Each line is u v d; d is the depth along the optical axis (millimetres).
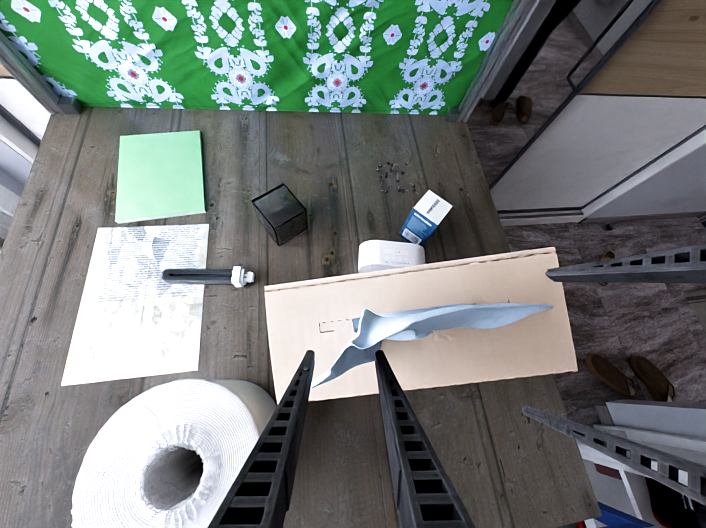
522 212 1782
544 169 1394
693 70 974
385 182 722
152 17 549
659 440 1145
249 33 593
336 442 496
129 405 311
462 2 587
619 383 1447
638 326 1666
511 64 823
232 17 564
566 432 145
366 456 494
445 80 743
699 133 1282
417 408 533
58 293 529
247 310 560
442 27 626
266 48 622
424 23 614
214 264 587
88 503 276
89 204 601
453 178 756
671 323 1702
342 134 764
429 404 538
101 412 469
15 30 542
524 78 871
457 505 89
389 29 617
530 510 495
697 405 1117
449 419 533
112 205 606
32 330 501
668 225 2000
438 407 538
